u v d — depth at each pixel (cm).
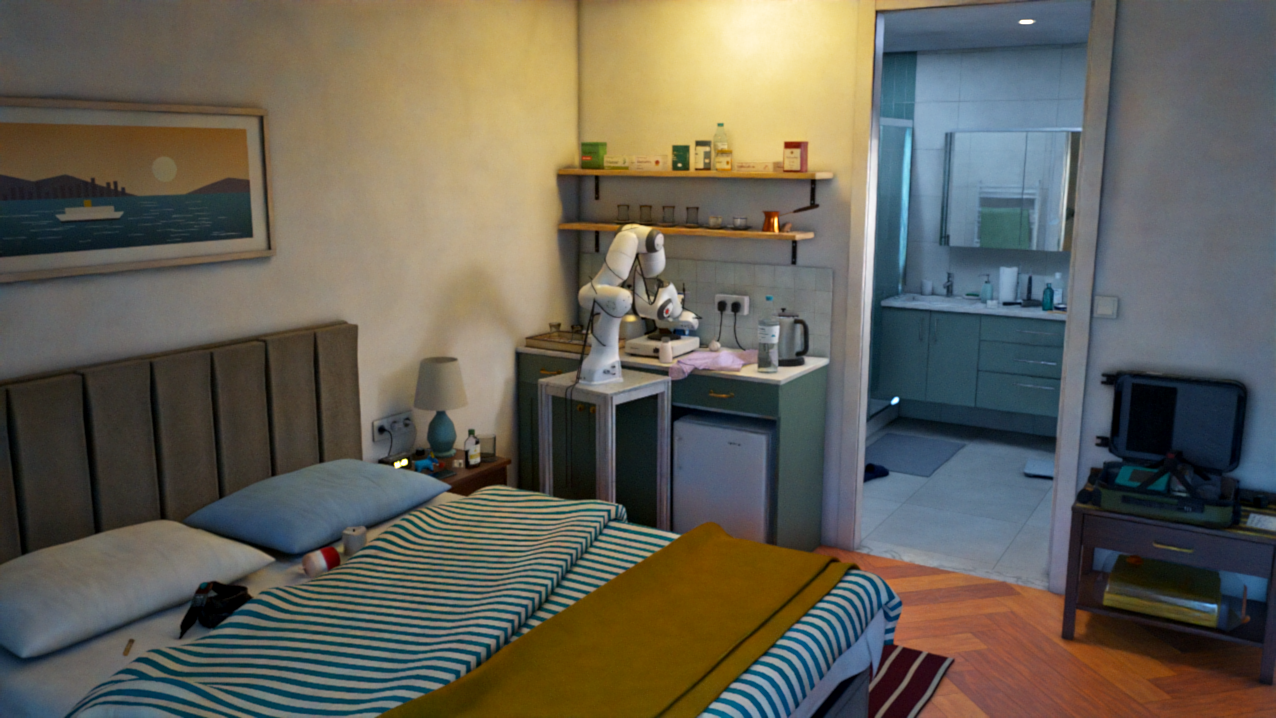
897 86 690.4
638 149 503.9
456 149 444.8
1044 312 623.0
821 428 471.7
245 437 355.4
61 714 226.8
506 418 492.8
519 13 471.7
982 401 646.8
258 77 356.3
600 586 272.3
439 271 443.2
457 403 421.9
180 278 338.4
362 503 333.3
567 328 528.5
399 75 412.3
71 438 303.7
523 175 485.7
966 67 666.1
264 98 359.2
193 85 335.6
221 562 287.8
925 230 695.6
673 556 297.6
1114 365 408.9
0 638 249.4
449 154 441.4
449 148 441.0
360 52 394.0
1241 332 384.7
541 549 302.8
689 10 478.8
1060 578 430.9
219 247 347.9
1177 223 390.0
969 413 699.5
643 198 506.7
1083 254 407.2
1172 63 382.8
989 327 637.6
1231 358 387.7
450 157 442.1
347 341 391.0
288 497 327.1
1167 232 392.2
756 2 461.6
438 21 427.9
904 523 514.3
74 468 305.2
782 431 433.1
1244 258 380.6
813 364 455.6
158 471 330.2
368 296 409.8
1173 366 398.2
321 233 386.5
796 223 468.0
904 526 510.2
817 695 268.7
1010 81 653.9
